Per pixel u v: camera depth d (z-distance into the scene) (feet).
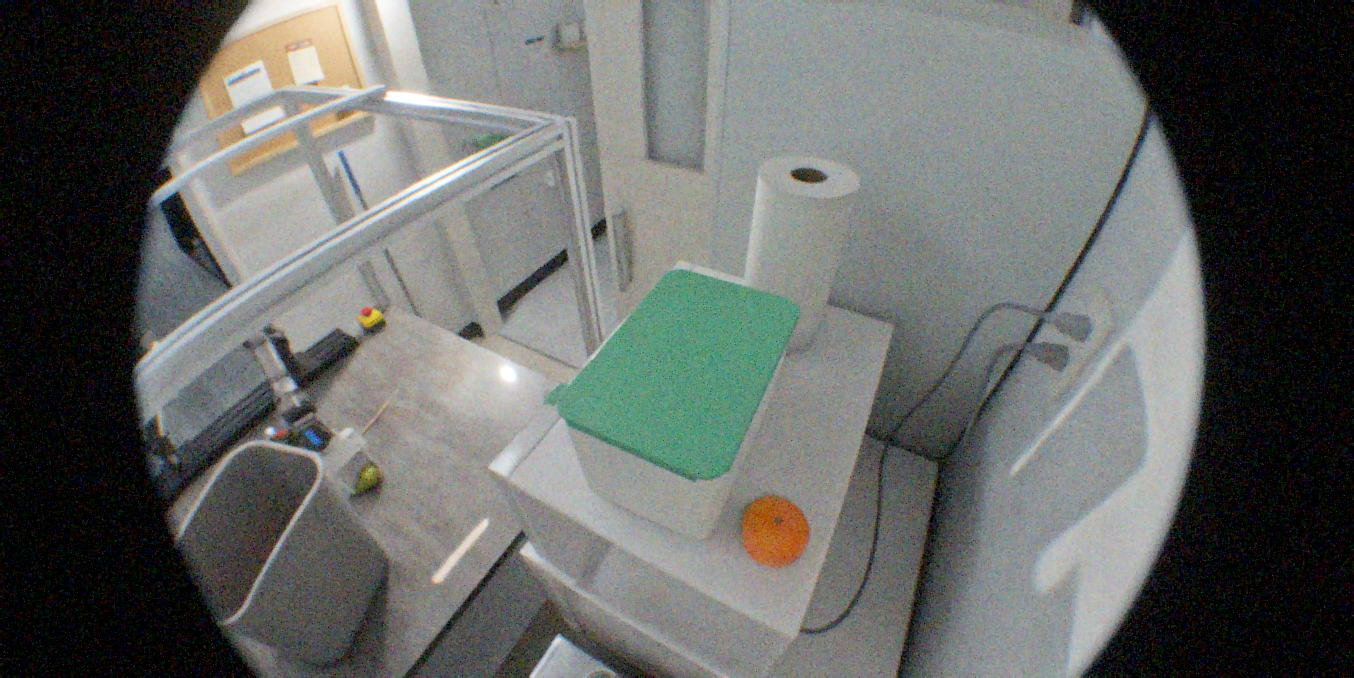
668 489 1.300
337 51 5.122
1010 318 2.054
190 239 11.029
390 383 4.782
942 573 2.117
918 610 2.214
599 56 4.082
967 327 2.195
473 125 2.871
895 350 2.489
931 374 2.466
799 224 1.652
